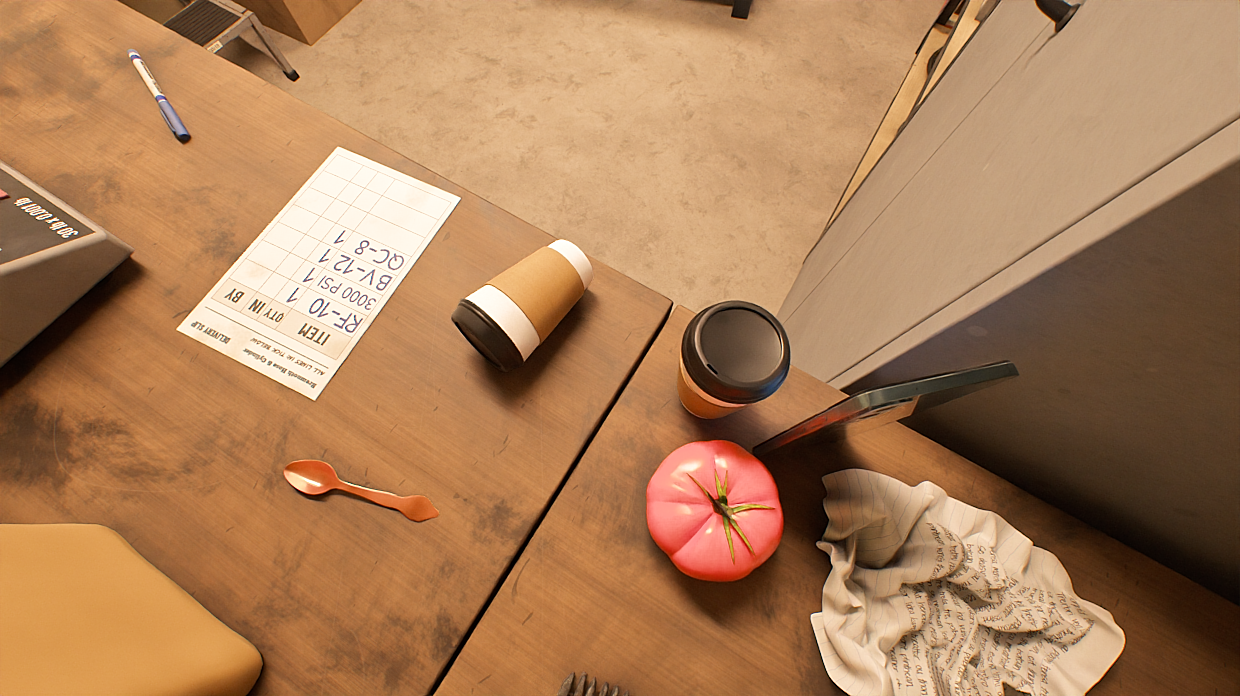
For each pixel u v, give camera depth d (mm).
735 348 270
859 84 1734
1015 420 334
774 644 310
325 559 324
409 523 333
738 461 298
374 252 409
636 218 1507
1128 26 284
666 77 1730
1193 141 183
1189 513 316
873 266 563
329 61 1729
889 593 304
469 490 341
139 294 392
